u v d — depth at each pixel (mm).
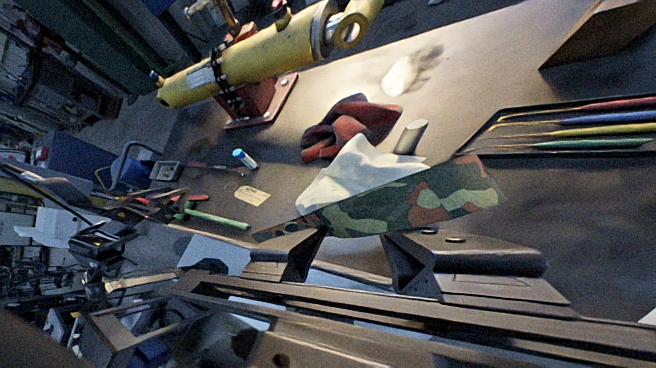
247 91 400
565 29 239
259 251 82
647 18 188
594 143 218
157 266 2227
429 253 54
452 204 70
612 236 217
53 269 5026
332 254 385
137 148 2588
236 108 460
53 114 4315
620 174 216
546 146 238
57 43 1959
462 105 288
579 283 228
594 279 223
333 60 1180
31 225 3711
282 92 442
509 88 263
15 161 566
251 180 503
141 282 565
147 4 1211
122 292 2624
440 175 67
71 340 1272
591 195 225
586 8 231
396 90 333
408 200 73
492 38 273
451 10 888
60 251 4681
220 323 1645
